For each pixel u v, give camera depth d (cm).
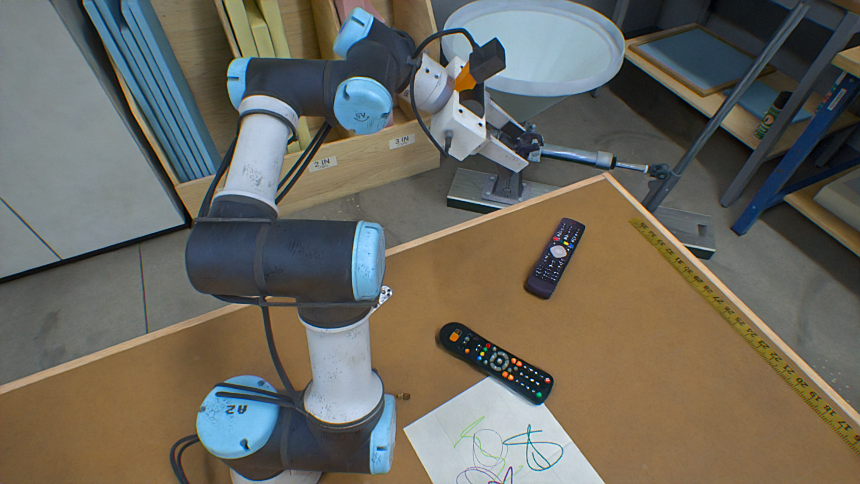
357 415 50.0
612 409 73.9
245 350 79.6
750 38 245.2
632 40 249.7
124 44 140.4
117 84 162.3
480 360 76.8
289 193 199.2
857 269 191.2
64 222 168.9
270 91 49.8
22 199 156.8
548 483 67.0
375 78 50.4
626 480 67.4
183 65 189.5
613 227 98.5
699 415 73.5
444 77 60.5
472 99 60.1
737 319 84.6
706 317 84.8
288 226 42.3
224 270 41.2
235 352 79.4
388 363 78.4
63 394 74.4
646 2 278.4
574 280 89.7
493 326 83.1
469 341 79.0
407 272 90.4
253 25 151.1
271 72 50.8
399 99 245.1
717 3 255.0
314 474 65.0
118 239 183.5
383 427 52.6
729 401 74.9
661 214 201.0
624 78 281.0
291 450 52.2
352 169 205.0
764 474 68.1
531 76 176.9
